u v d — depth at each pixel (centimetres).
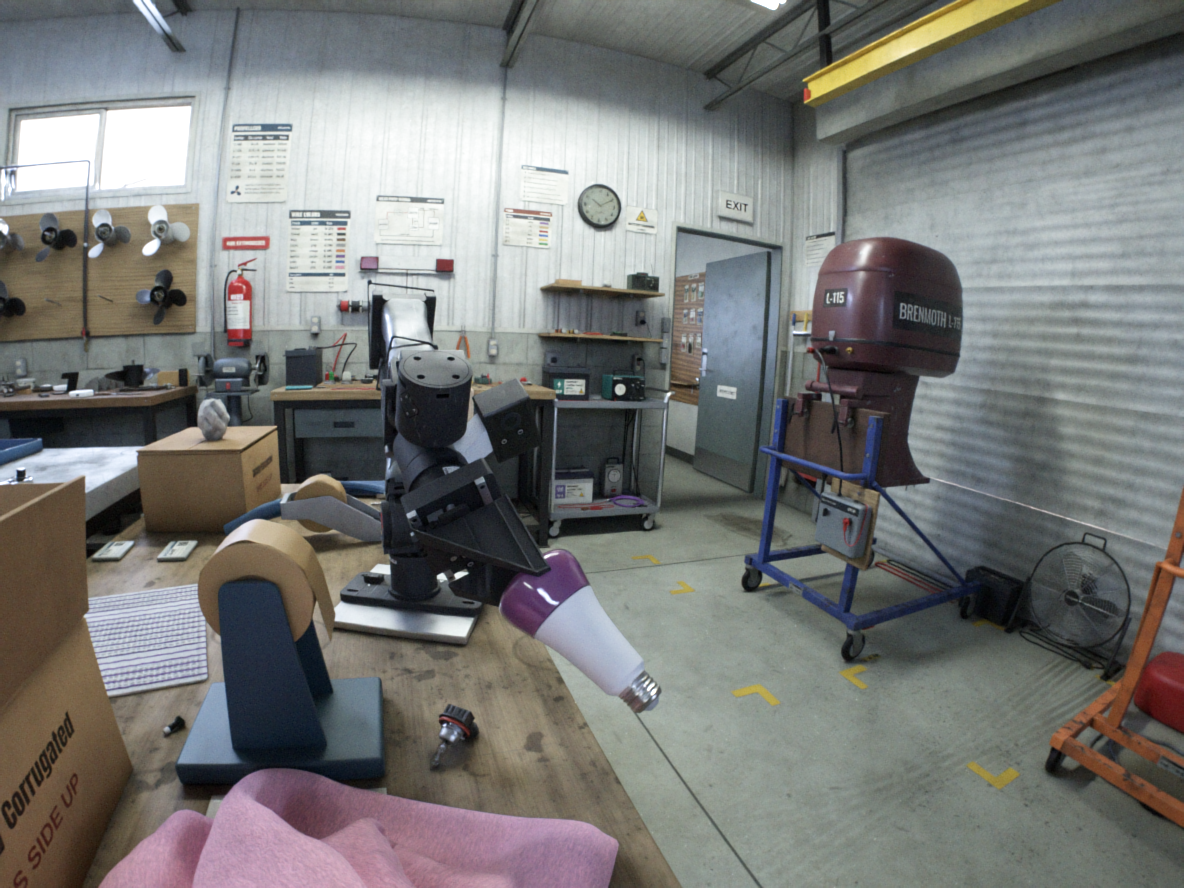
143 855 21.8
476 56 294.3
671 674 185.0
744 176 366.6
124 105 235.6
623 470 381.4
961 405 252.8
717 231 367.8
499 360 339.7
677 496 428.2
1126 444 167.1
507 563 35.5
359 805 33.5
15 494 28.0
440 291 320.2
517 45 273.1
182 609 58.1
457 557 42.1
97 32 216.9
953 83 209.5
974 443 245.1
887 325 181.5
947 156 245.4
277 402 249.5
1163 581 100.4
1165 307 148.2
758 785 128.5
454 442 45.4
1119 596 166.9
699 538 331.5
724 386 473.9
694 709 164.3
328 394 255.1
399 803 34.3
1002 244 221.0
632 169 340.8
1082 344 185.9
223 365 260.5
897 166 281.5
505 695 50.0
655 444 385.3
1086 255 179.4
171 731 37.8
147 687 42.4
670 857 106.1
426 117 294.2
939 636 202.2
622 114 330.5
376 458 327.8
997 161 216.2
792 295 396.2
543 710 47.9
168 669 45.9
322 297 299.3
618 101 327.5
